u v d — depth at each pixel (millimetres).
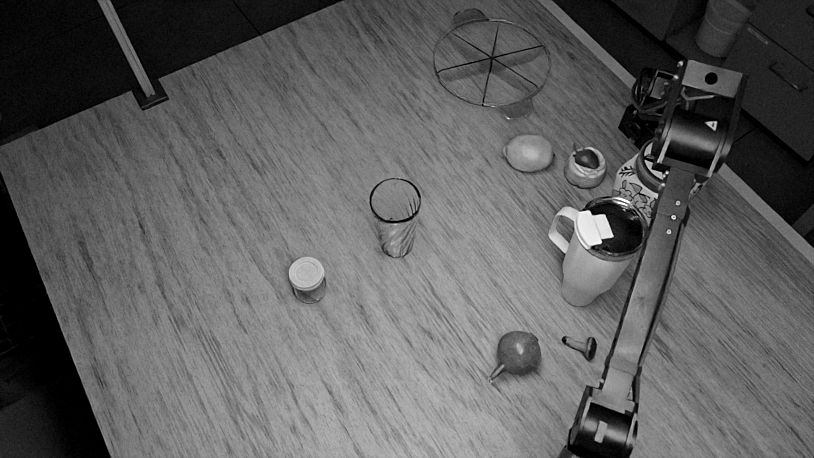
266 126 1370
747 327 1147
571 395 1089
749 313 1160
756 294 1178
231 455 1042
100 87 2627
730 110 850
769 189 2379
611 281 1039
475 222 1254
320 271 1117
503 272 1201
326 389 1095
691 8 2527
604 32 2772
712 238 1236
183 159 1328
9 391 2041
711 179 1302
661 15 2530
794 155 2440
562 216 1260
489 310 1164
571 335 1141
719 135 826
